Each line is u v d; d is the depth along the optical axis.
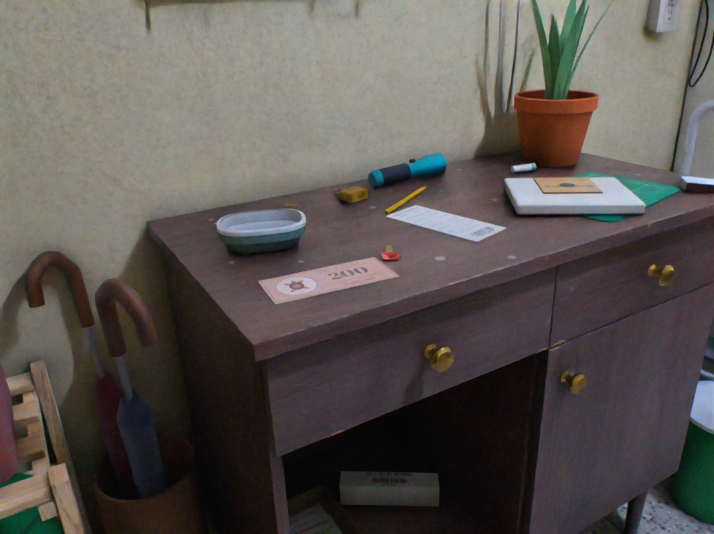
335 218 0.936
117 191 0.924
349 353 0.680
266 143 1.022
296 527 1.114
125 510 0.924
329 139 1.081
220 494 1.027
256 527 0.840
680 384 1.117
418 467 1.254
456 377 0.788
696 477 1.338
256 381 0.667
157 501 0.930
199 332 0.870
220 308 0.671
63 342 0.958
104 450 1.057
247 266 0.773
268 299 0.683
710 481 1.316
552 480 0.997
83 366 0.988
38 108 0.835
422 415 1.218
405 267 0.752
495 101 1.248
